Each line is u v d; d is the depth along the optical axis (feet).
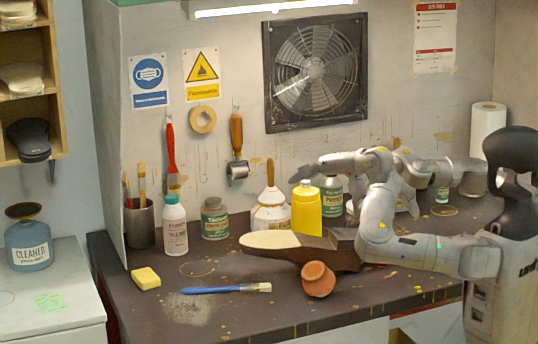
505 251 4.834
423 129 7.755
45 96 6.495
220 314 5.653
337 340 5.844
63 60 6.544
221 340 5.334
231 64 6.837
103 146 6.408
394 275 6.092
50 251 6.416
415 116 7.673
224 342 5.335
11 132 6.125
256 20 6.788
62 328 5.599
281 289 5.964
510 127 4.902
